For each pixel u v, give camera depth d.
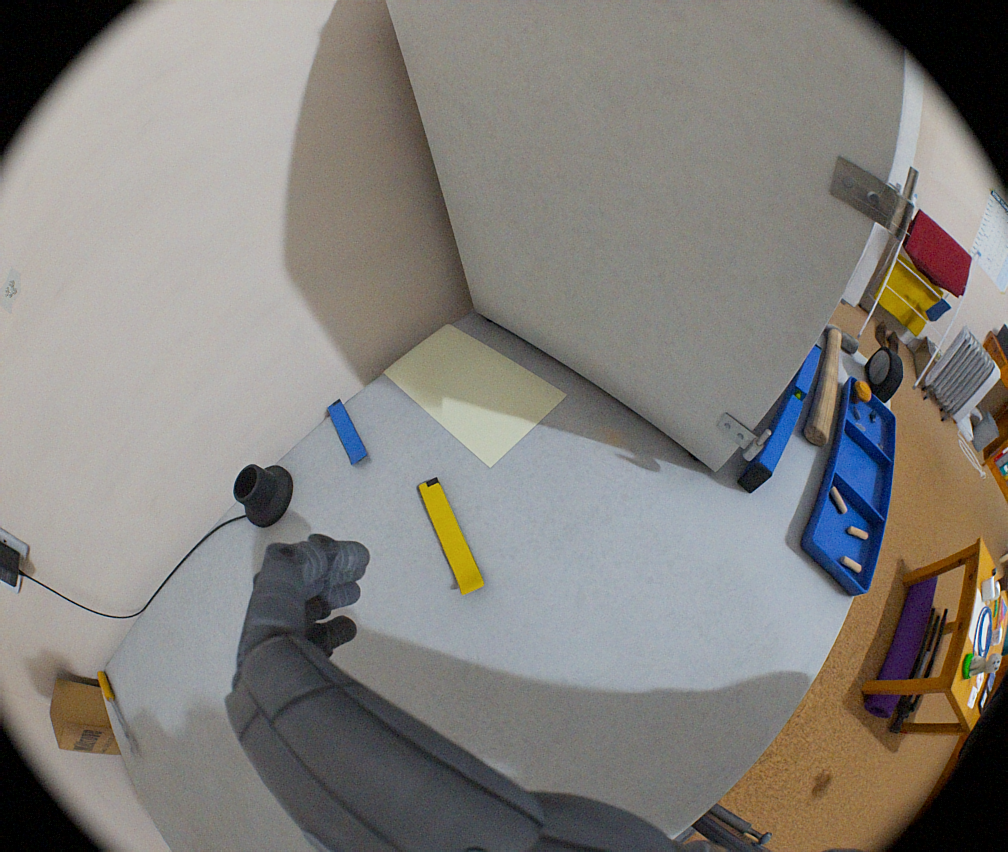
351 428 0.353
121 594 0.247
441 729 0.189
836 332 0.292
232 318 0.249
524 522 0.272
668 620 0.207
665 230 0.149
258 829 0.105
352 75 0.154
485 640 0.225
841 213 0.061
